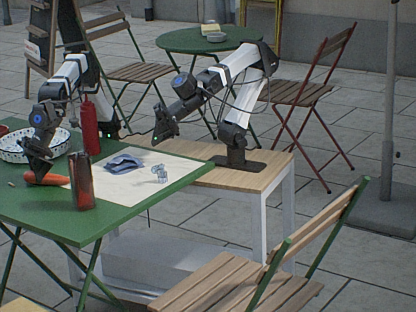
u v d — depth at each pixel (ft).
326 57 19.386
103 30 14.007
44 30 16.614
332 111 15.898
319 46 10.992
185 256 8.613
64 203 6.604
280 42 19.598
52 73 16.305
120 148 7.850
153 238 9.079
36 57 16.670
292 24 19.663
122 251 8.804
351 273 9.583
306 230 5.497
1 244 10.882
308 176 12.661
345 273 9.593
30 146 6.748
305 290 6.502
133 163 7.278
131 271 8.700
